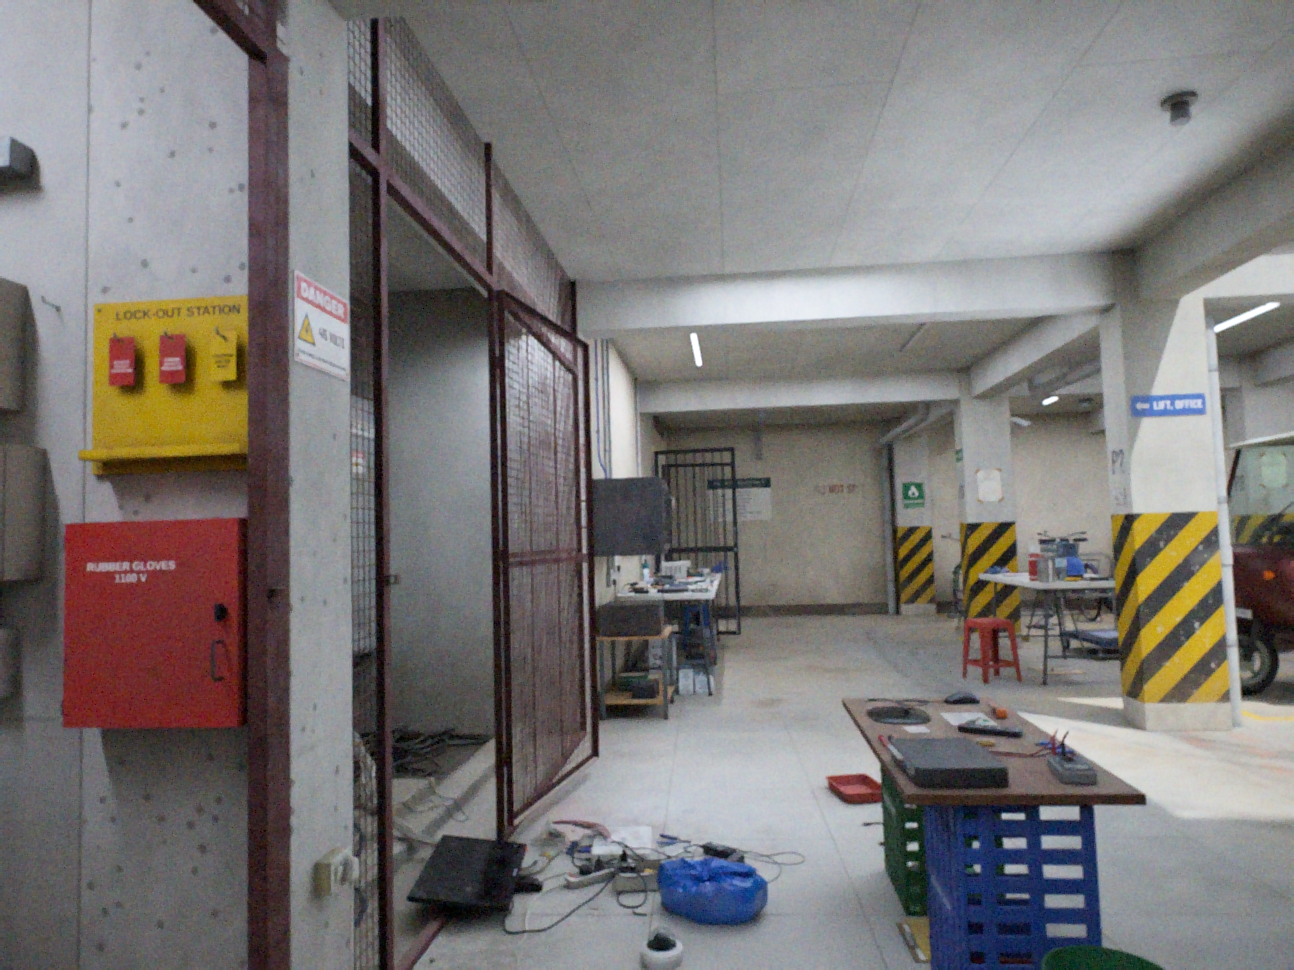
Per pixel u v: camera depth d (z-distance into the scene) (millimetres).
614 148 3409
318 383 1859
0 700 1760
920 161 3609
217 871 1693
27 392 1795
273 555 1656
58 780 1737
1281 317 6566
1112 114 3244
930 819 2131
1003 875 2185
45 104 1830
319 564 1836
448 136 3153
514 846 2997
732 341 6849
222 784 1702
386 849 2132
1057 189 3951
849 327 6493
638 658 7772
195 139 1790
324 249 1909
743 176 3709
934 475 11828
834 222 4290
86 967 1708
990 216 4268
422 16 2522
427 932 2433
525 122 3177
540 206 3978
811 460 12010
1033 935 1842
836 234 4463
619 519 5427
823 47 2742
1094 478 11612
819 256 4809
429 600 5116
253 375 1657
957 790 1868
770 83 2952
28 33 1844
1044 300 4886
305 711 1755
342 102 2026
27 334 1802
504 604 3212
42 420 1787
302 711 1743
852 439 11970
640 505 5419
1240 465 8013
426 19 2537
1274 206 3600
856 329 6563
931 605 11451
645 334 5278
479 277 3154
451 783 3817
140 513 1753
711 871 2576
